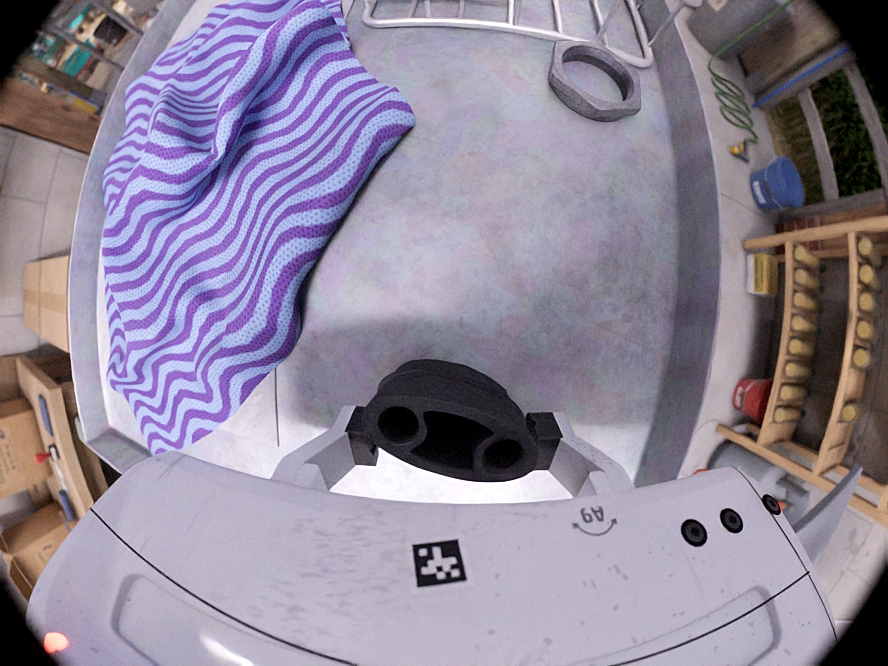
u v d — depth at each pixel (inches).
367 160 4.19
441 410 3.07
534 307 4.90
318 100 4.56
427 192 4.79
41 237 15.70
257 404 5.31
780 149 31.03
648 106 4.25
